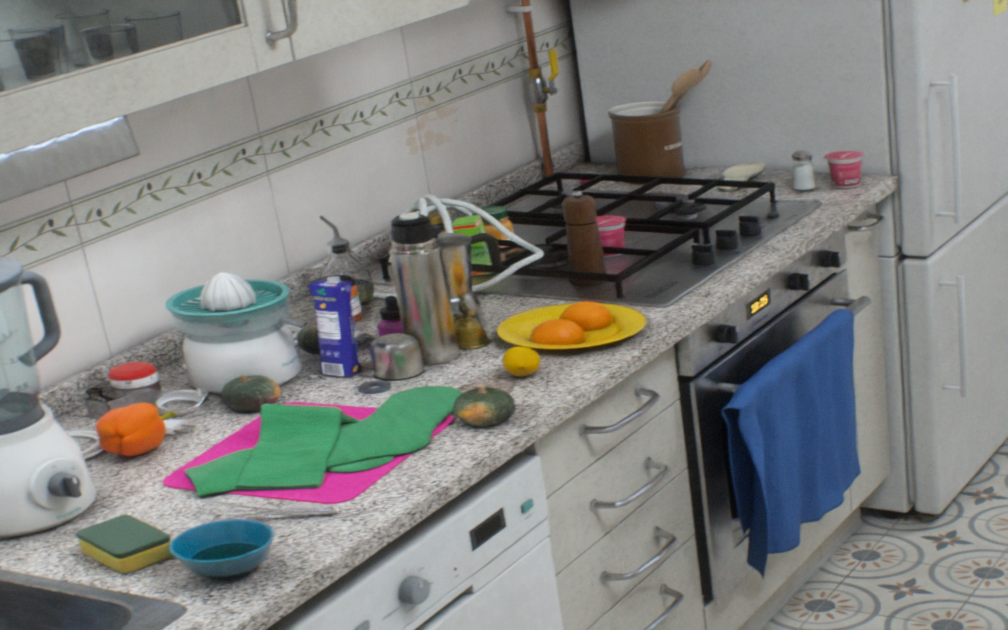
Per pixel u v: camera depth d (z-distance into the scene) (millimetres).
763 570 2858
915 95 3229
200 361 2486
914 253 3371
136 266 2600
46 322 2163
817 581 3461
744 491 2854
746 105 3392
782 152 3401
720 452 2847
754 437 2758
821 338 2962
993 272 3699
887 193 3269
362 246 3017
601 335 2600
